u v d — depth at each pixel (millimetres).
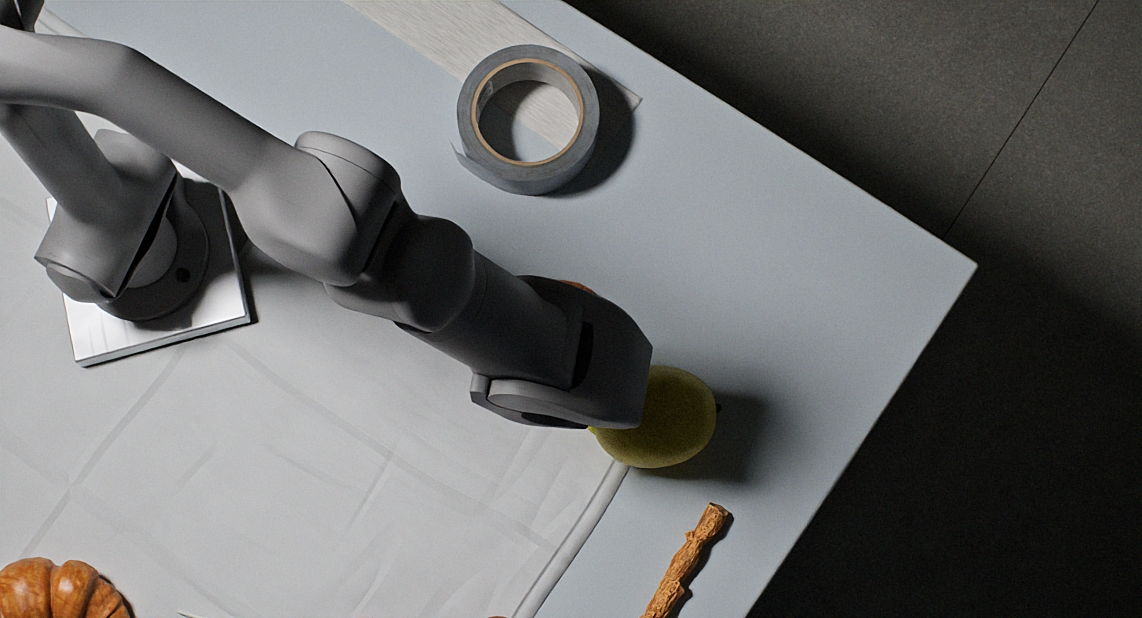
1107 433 2166
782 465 1301
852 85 2302
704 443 1262
